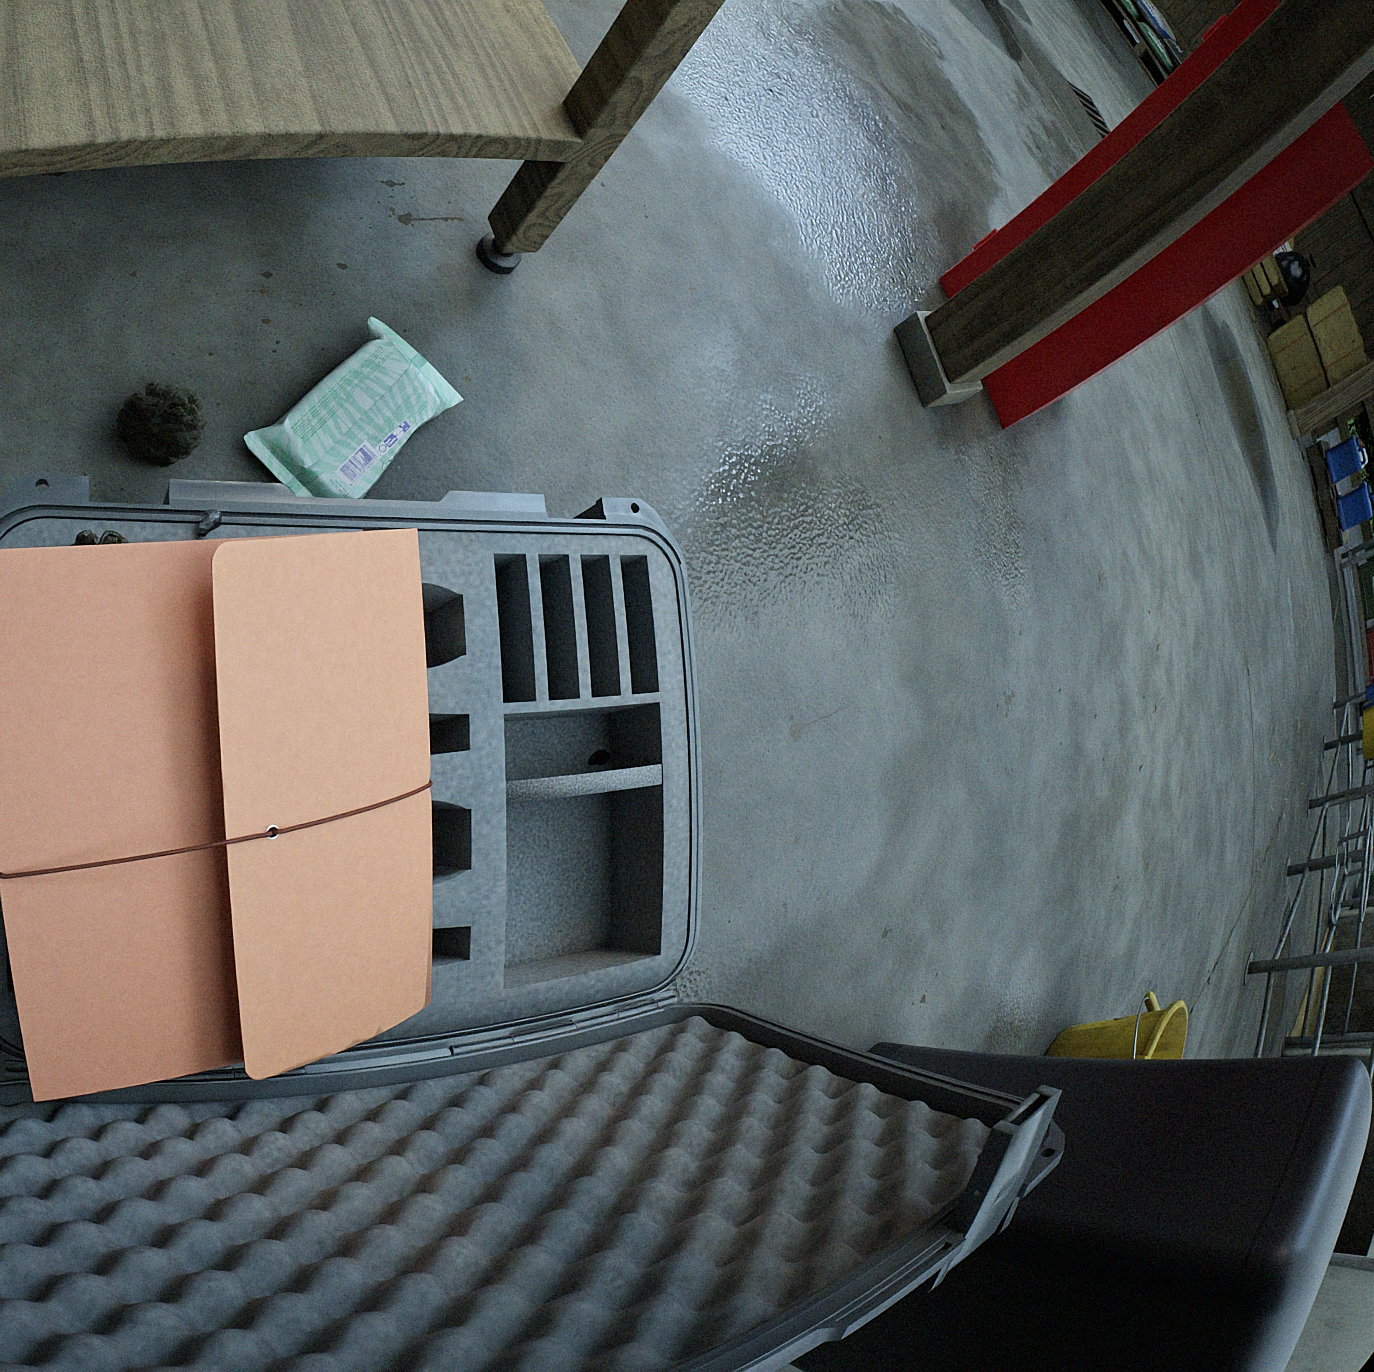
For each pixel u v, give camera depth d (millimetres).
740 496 748
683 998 590
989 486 818
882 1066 297
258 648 442
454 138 585
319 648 459
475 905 523
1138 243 454
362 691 471
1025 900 640
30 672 427
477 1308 210
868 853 646
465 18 627
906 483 790
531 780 555
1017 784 689
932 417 832
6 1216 297
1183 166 361
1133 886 657
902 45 1160
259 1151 378
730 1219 234
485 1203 292
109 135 541
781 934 614
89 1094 442
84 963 416
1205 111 306
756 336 815
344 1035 438
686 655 594
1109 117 1556
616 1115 370
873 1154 228
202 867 444
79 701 433
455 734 583
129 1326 215
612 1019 493
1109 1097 226
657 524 627
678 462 749
